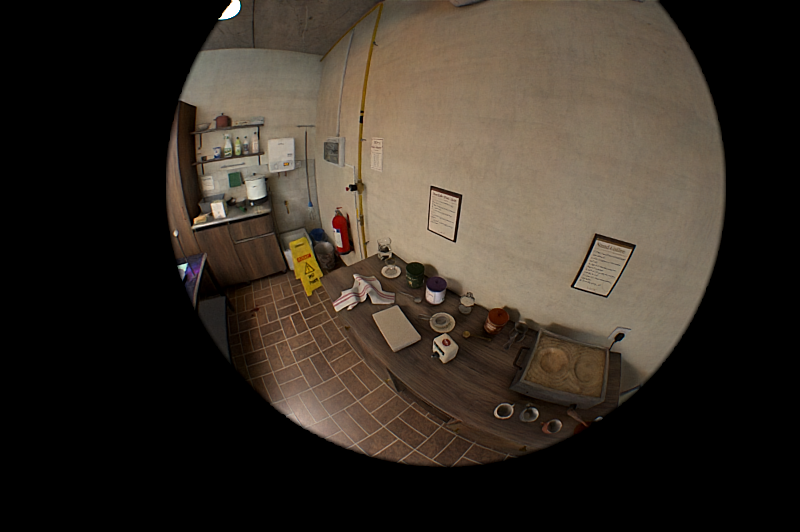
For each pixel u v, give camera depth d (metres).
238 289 0.892
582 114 0.429
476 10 0.546
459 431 0.341
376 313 0.613
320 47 1.476
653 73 0.230
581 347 0.367
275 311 0.965
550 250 0.549
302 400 0.330
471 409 0.265
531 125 0.537
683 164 0.217
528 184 0.575
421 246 0.948
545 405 0.227
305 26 0.962
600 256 0.427
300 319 1.035
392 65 0.897
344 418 0.347
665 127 0.249
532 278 0.598
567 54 0.406
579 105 0.428
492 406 0.269
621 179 0.380
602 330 0.400
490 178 0.658
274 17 0.622
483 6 0.523
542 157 0.533
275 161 1.464
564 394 0.206
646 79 0.256
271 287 1.204
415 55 0.784
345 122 1.337
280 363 0.520
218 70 0.595
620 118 0.352
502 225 0.653
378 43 0.964
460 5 0.553
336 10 0.883
